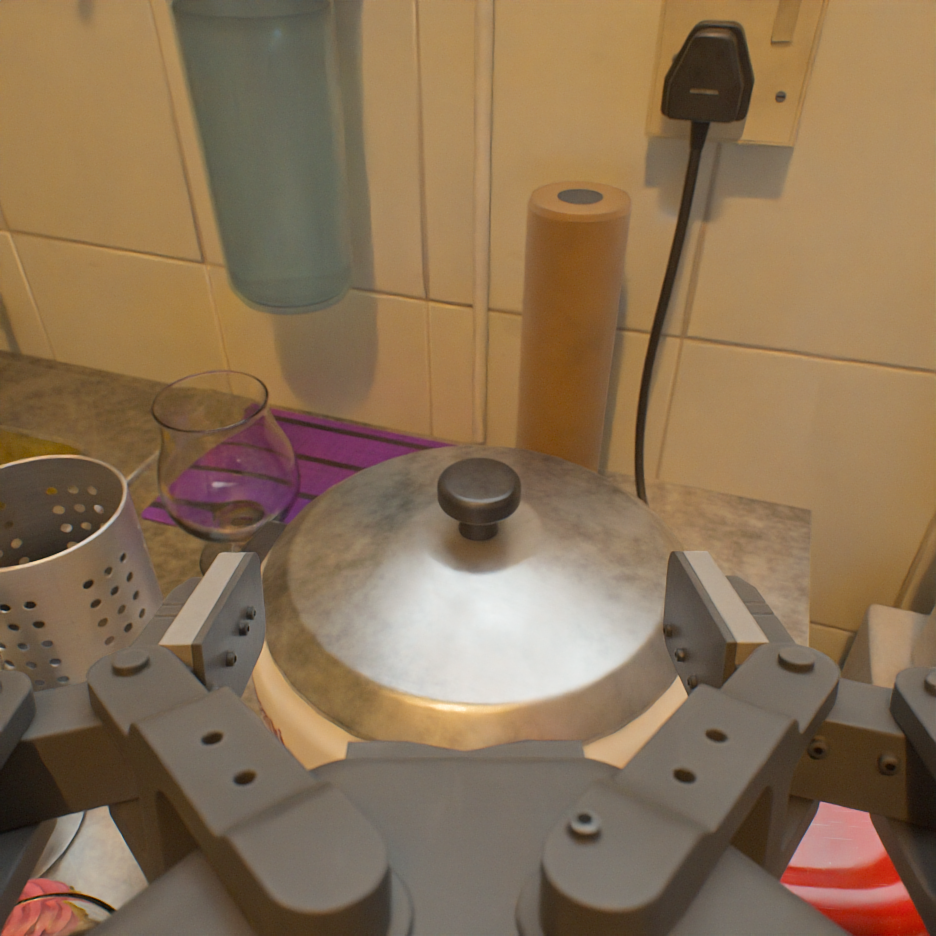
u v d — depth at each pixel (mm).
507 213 601
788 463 643
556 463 446
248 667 159
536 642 339
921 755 111
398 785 101
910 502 629
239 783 95
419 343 691
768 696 117
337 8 561
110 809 127
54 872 427
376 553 376
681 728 102
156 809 104
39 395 791
